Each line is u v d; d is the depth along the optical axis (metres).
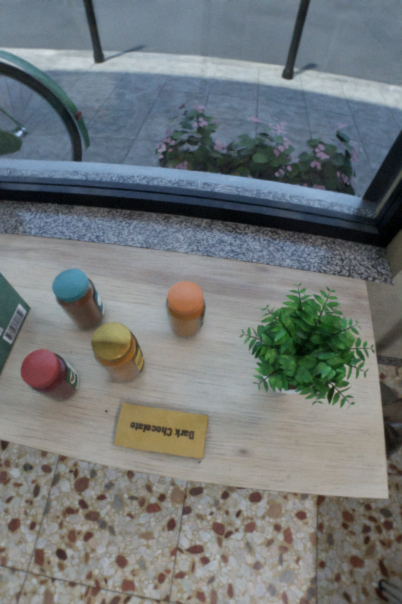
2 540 0.825
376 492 0.471
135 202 0.749
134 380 0.560
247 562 0.830
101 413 0.527
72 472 0.941
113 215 0.764
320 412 0.541
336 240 0.752
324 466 0.493
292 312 0.431
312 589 0.796
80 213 0.766
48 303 0.633
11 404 0.524
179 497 0.922
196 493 0.930
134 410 0.519
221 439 0.514
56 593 0.769
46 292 0.647
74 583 0.784
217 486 0.943
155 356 0.585
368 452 0.505
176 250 0.713
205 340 0.605
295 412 0.540
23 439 0.495
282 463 0.495
